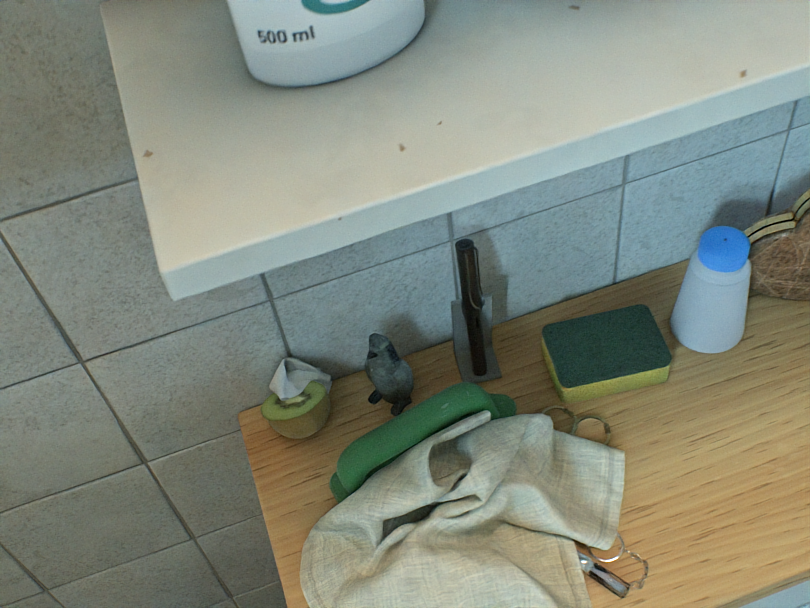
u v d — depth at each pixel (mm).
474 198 402
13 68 528
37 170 581
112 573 946
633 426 760
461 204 402
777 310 816
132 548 925
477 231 754
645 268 860
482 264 782
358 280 748
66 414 752
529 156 395
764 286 805
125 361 729
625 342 775
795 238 756
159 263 379
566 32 445
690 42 428
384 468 692
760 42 422
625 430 758
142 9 505
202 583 1020
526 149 395
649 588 673
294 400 771
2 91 536
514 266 798
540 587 637
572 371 763
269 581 1065
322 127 421
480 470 661
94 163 590
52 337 686
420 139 408
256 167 409
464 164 394
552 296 846
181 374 761
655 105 403
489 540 690
